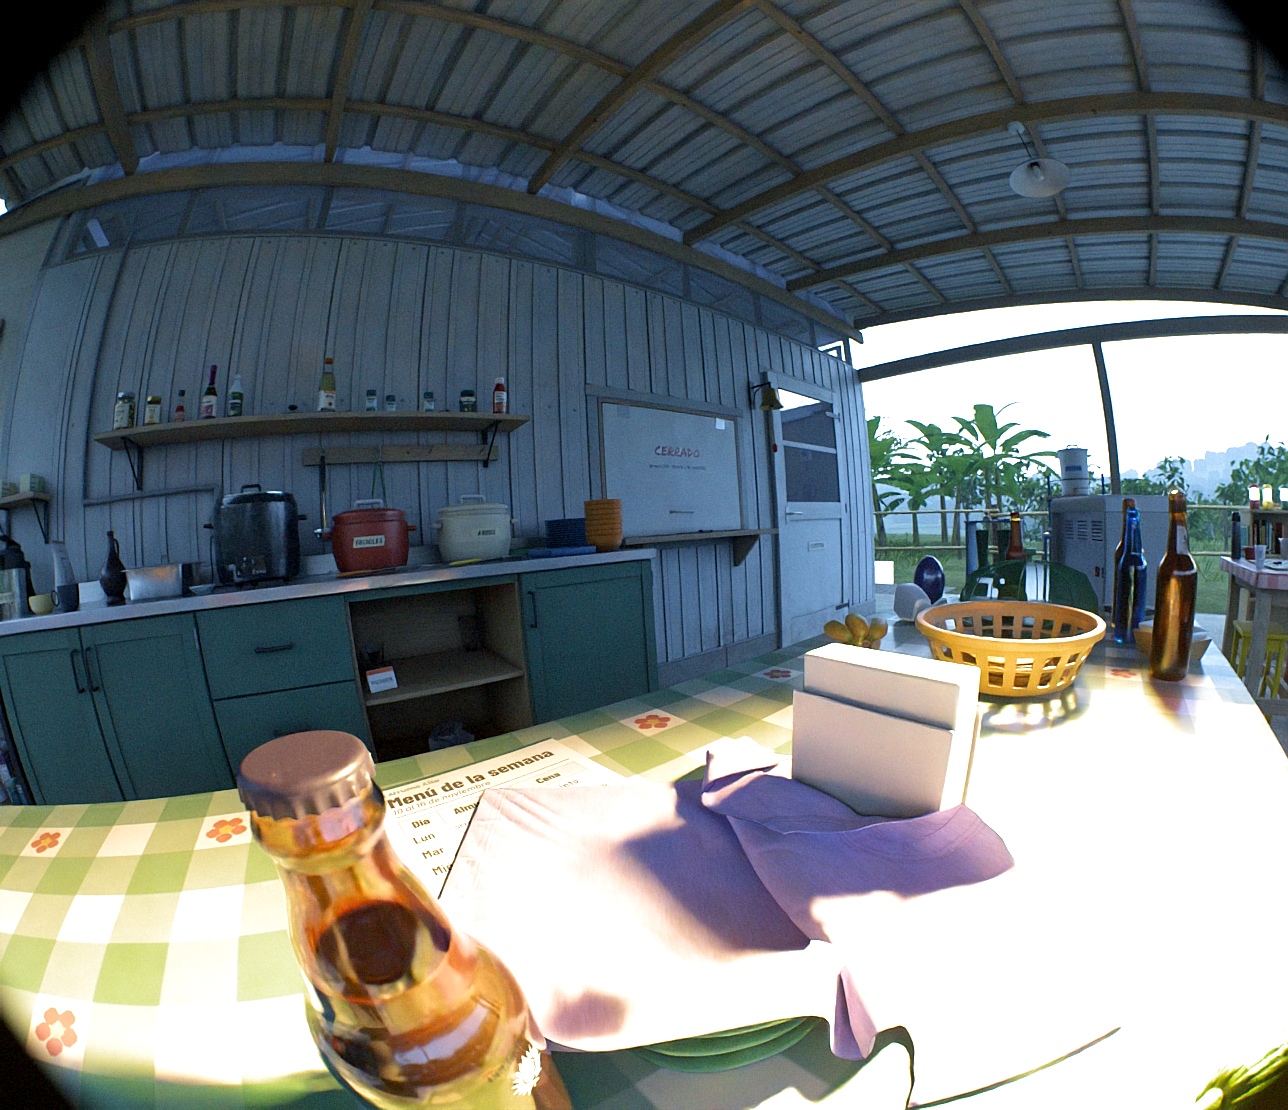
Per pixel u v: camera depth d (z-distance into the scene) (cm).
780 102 145.4
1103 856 18.8
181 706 88.4
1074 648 41.4
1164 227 115.7
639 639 193.5
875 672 30.9
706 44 111.7
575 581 173.8
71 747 57.9
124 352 95.6
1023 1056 8.6
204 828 24.8
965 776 28.3
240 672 102.0
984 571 85.5
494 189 191.7
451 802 36.5
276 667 109.5
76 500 88.3
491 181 311.4
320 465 163.3
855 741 31.6
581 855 29.7
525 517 224.0
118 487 103.1
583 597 176.8
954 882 22.0
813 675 35.8
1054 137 112.0
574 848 30.5
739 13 84.6
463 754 46.7
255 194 123.0
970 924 18.2
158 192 82.1
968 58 86.4
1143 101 50.5
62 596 62.1
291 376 149.9
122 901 12.3
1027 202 172.1
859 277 331.5
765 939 20.8
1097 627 43.7
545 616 167.2
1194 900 10.7
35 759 45.3
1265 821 11.1
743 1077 12.2
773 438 311.7
